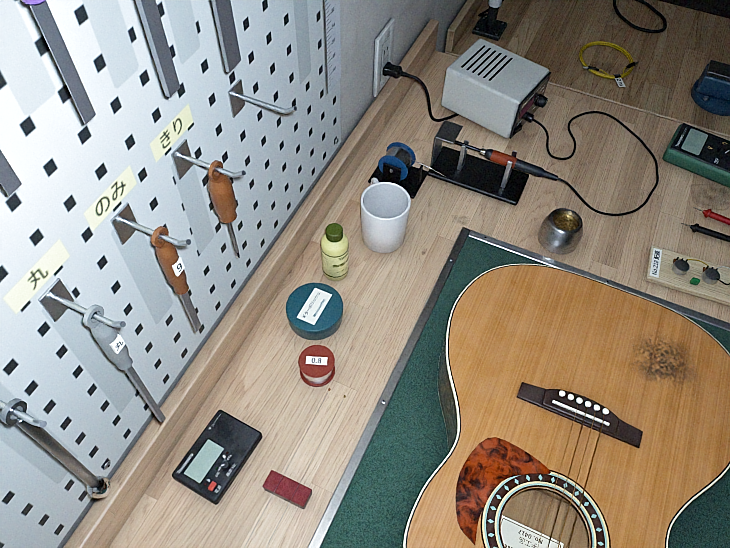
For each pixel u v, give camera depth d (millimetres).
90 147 491
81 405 608
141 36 499
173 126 582
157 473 830
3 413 451
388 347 946
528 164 1076
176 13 528
